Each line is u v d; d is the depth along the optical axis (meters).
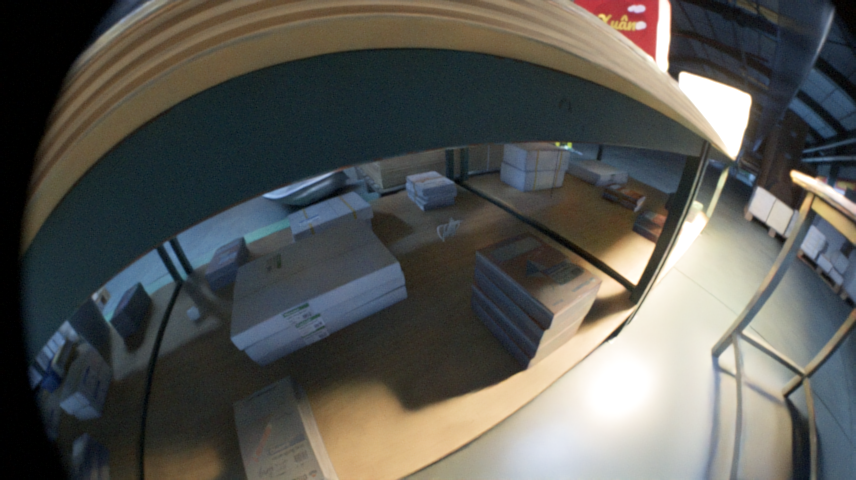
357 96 0.076
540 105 0.125
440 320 0.683
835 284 1.045
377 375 0.544
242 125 0.056
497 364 0.582
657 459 0.491
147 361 0.394
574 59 0.079
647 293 0.783
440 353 0.602
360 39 0.053
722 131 0.909
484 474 0.517
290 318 0.506
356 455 0.395
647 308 0.967
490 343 0.629
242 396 0.437
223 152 0.056
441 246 0.960
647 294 0.784
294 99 0.063
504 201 1.313
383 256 0.660
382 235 1.021
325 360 0.560
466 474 0.517
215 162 0.056
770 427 0.420
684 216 0.581
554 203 1.331
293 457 0.308
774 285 0.465
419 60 0.079
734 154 0.908
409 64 0.079
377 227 1.075
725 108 0.815
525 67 0.105
